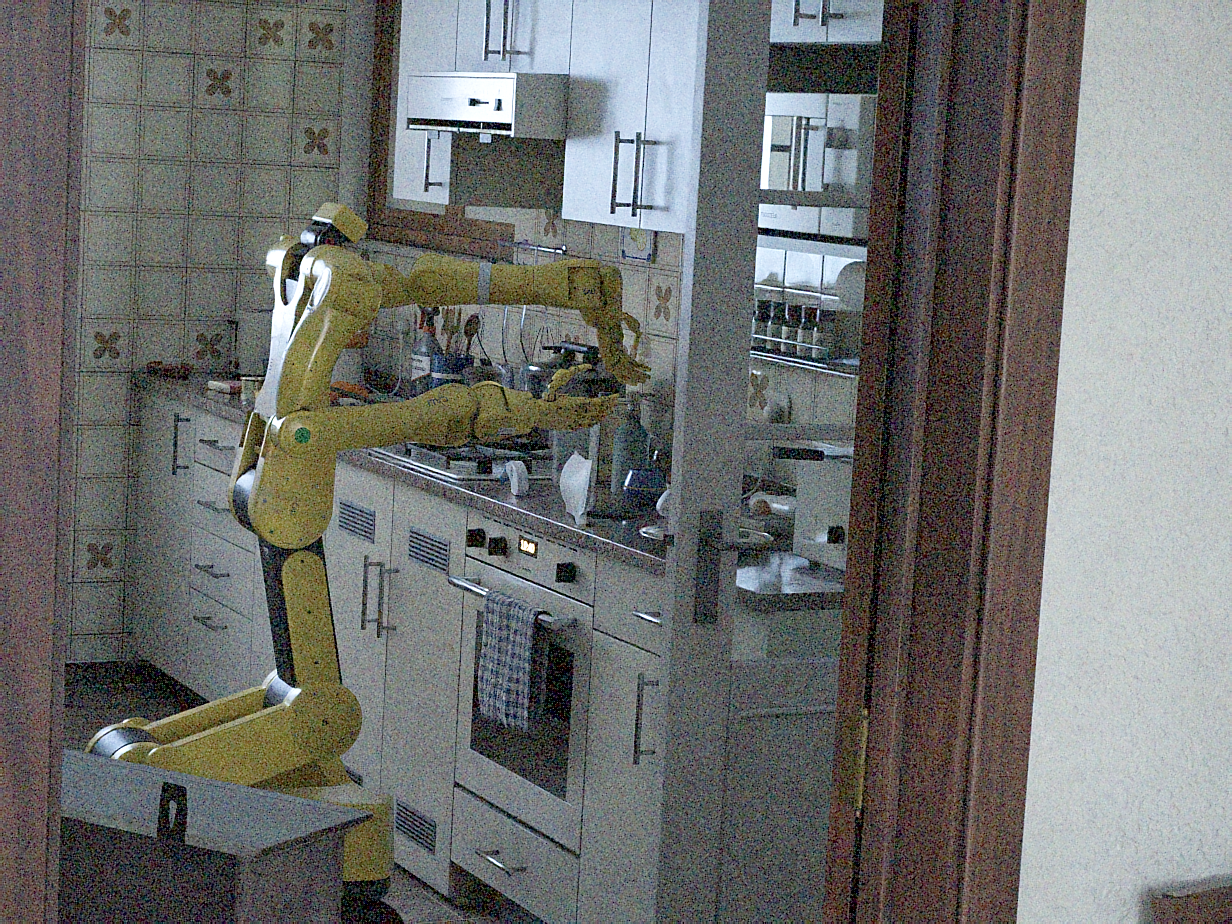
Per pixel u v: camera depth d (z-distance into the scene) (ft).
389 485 19.791
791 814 14.505
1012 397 8.208
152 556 24.833
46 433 6.867
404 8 21.427
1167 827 8.765
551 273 17.565
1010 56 8.087
